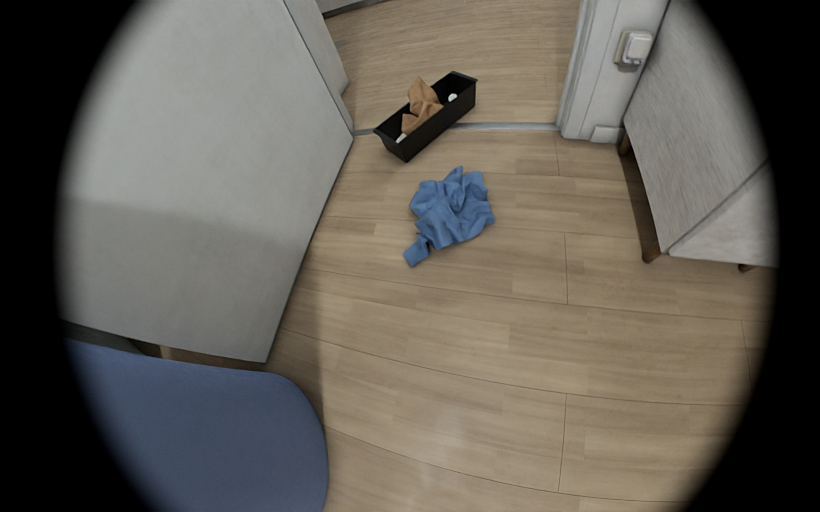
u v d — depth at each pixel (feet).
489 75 3.304
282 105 2.064
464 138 2.821
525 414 1.546
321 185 2.744
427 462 1.549
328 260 2.502
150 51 1.013
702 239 1.142
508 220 2.226
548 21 3.780
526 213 2.214
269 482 1.125
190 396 1.032
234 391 1.336
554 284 1.882
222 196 1.641
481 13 4.429
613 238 1.912
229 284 1.753
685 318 1.495
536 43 3.485
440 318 1.986
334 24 6.285
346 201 2.809
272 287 2.182
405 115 2.886
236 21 1.476
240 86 1.638
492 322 1.876
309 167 2.523
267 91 1.883
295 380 2.022
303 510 1.300
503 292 1.957
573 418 1.455
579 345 1.646
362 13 6.155
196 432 0.917
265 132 1.937
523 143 2.589
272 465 1.198
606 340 1.608
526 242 2.093
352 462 1.642
